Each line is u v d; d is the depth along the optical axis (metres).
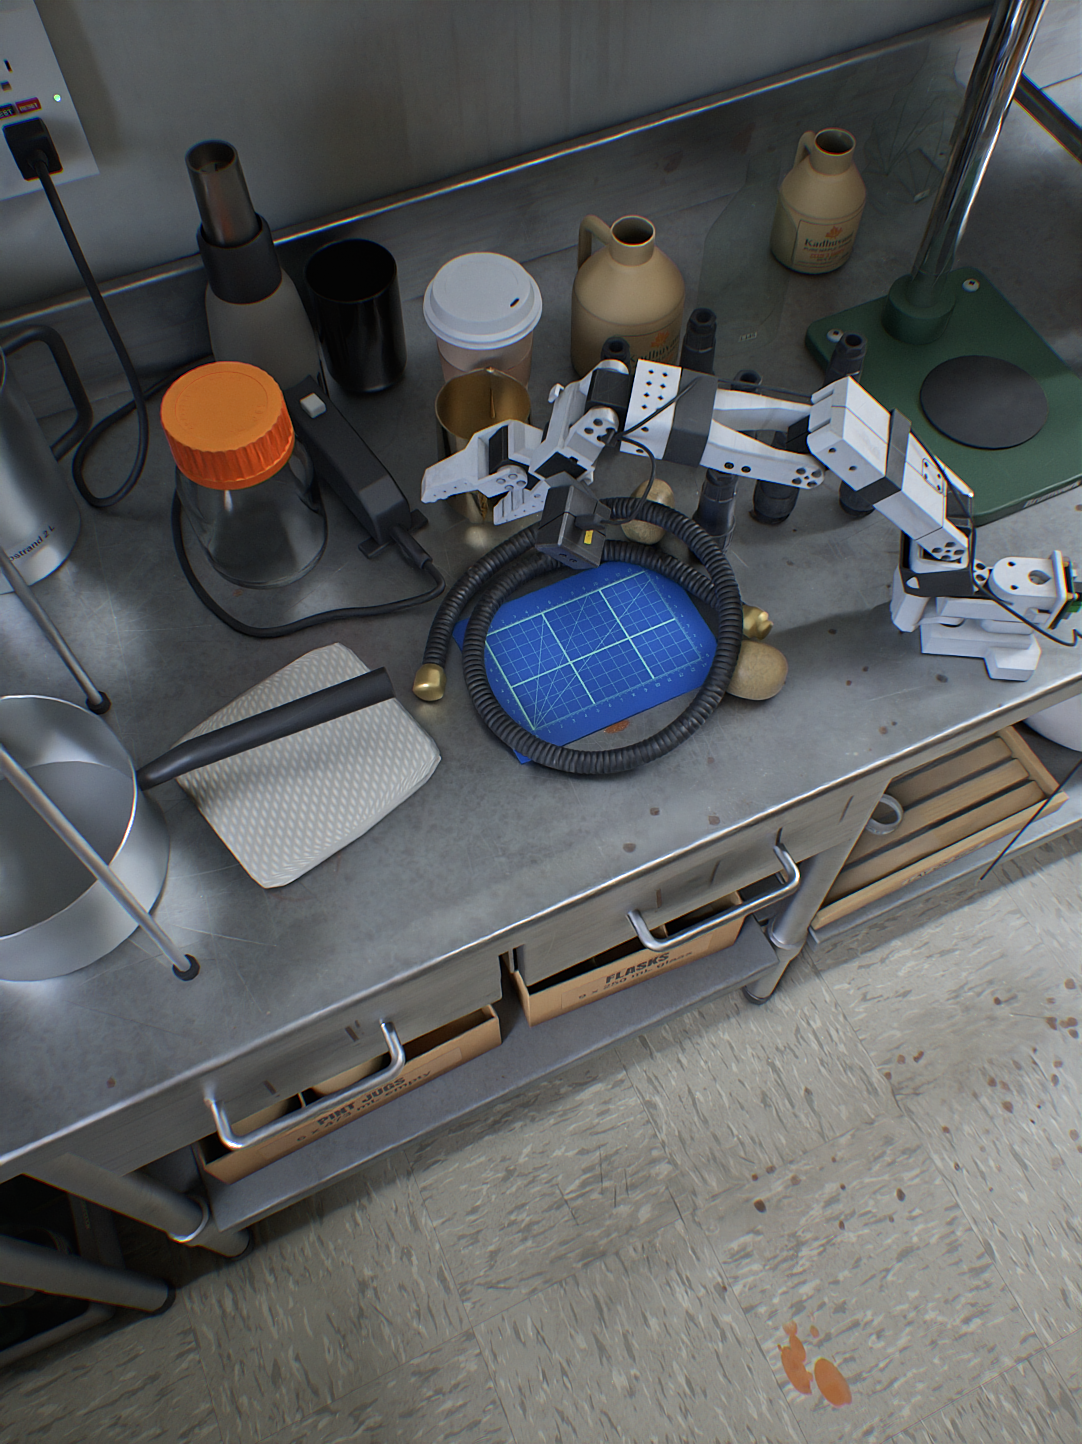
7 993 0.789
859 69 1.113
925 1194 1.533
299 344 0.929
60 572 0.953
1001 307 1.068
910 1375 1.437
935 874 1.475
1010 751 1.537
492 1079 1.358
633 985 1.406
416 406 1.037
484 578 0.933
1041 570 0.857
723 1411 1.419
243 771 0.851
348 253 0.987
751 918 1.449
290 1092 0.921
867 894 1.425
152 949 0.803
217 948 0.803
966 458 0.984
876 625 0.925
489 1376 1.437
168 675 0.906
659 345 0.997
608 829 0.843
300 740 0.863
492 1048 1.370
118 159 0.903
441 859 0.833
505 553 0.937
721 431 0.762
